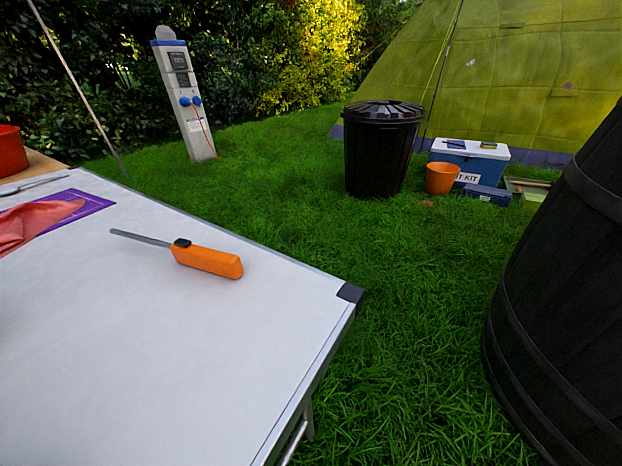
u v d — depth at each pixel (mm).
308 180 1938
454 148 1744
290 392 209
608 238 359
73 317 278
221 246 379
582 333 395
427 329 833
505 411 625
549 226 474
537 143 1984
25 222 444
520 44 1881
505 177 1892
